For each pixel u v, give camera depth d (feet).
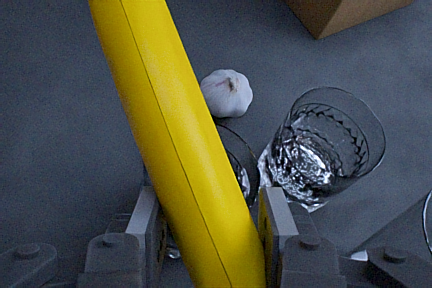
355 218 1.506
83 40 1.571
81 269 0.363
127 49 0.442
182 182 0.418
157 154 0.424
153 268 0.413
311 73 1.755
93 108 1.459
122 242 0.366
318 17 1.779
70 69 1.505
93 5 0.480
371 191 1.571
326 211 1.492
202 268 0.429
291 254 0.356
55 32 1.558
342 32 1.904
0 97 1.399
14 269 0.330
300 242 0.368
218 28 1.746
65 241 1.250
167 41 0.454
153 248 0.412
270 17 1.841
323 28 1.782
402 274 0.330
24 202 1.271
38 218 1.261
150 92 0.428
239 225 0.433
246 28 1.781
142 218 0.423
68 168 1.348
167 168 0.421
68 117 1.424
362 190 1.564
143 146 0.437
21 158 1.327
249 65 1.698
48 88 1.453
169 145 0.419
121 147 1.421
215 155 0.437
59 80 1.476
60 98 1.447
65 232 1.261
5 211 1.247
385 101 1.782
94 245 0.366
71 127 1.411
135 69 0.436
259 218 0.510
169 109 0.424
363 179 1.586
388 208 1.555
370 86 1.799
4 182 1.283
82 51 1.549
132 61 0.438
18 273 0.325
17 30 1.525
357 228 1.490
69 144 1.383
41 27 1.554
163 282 1.263
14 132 1.358
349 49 1.867
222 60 1.678
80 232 1.271
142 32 0.445
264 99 1.642
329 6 1.713
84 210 1.302
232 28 1.763
